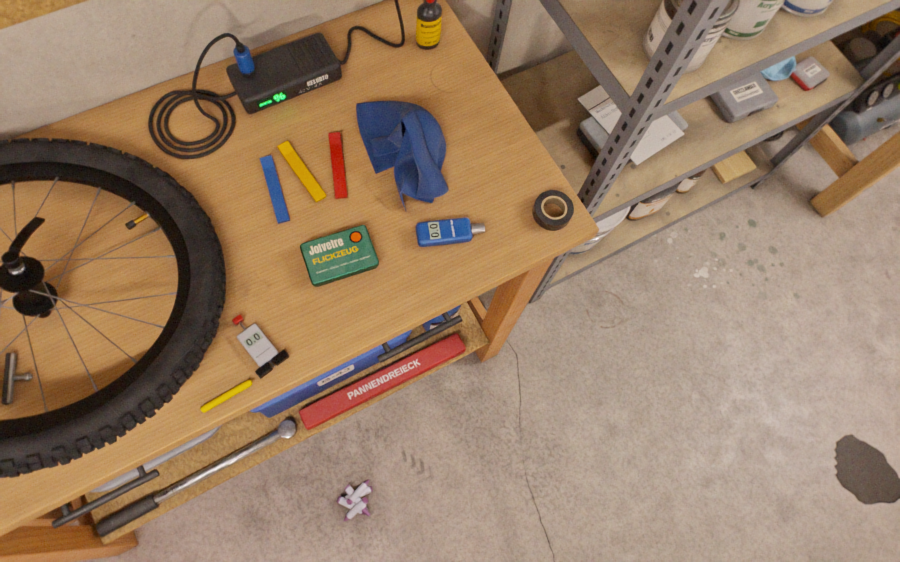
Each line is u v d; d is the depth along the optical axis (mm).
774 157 1989
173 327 849
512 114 1074
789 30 1101
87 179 942
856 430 1828
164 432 863
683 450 1777
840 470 1785
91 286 926
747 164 1975
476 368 1820
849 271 2003
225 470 1487
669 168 1481
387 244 978
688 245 1998
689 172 1489
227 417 881
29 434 745
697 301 1934
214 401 871
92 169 944
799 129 2016
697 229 2019
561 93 1535
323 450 1717
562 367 1837
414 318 940
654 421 1800
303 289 944
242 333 904
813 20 1112
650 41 1041
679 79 1049
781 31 1099
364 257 945
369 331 929
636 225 1898
